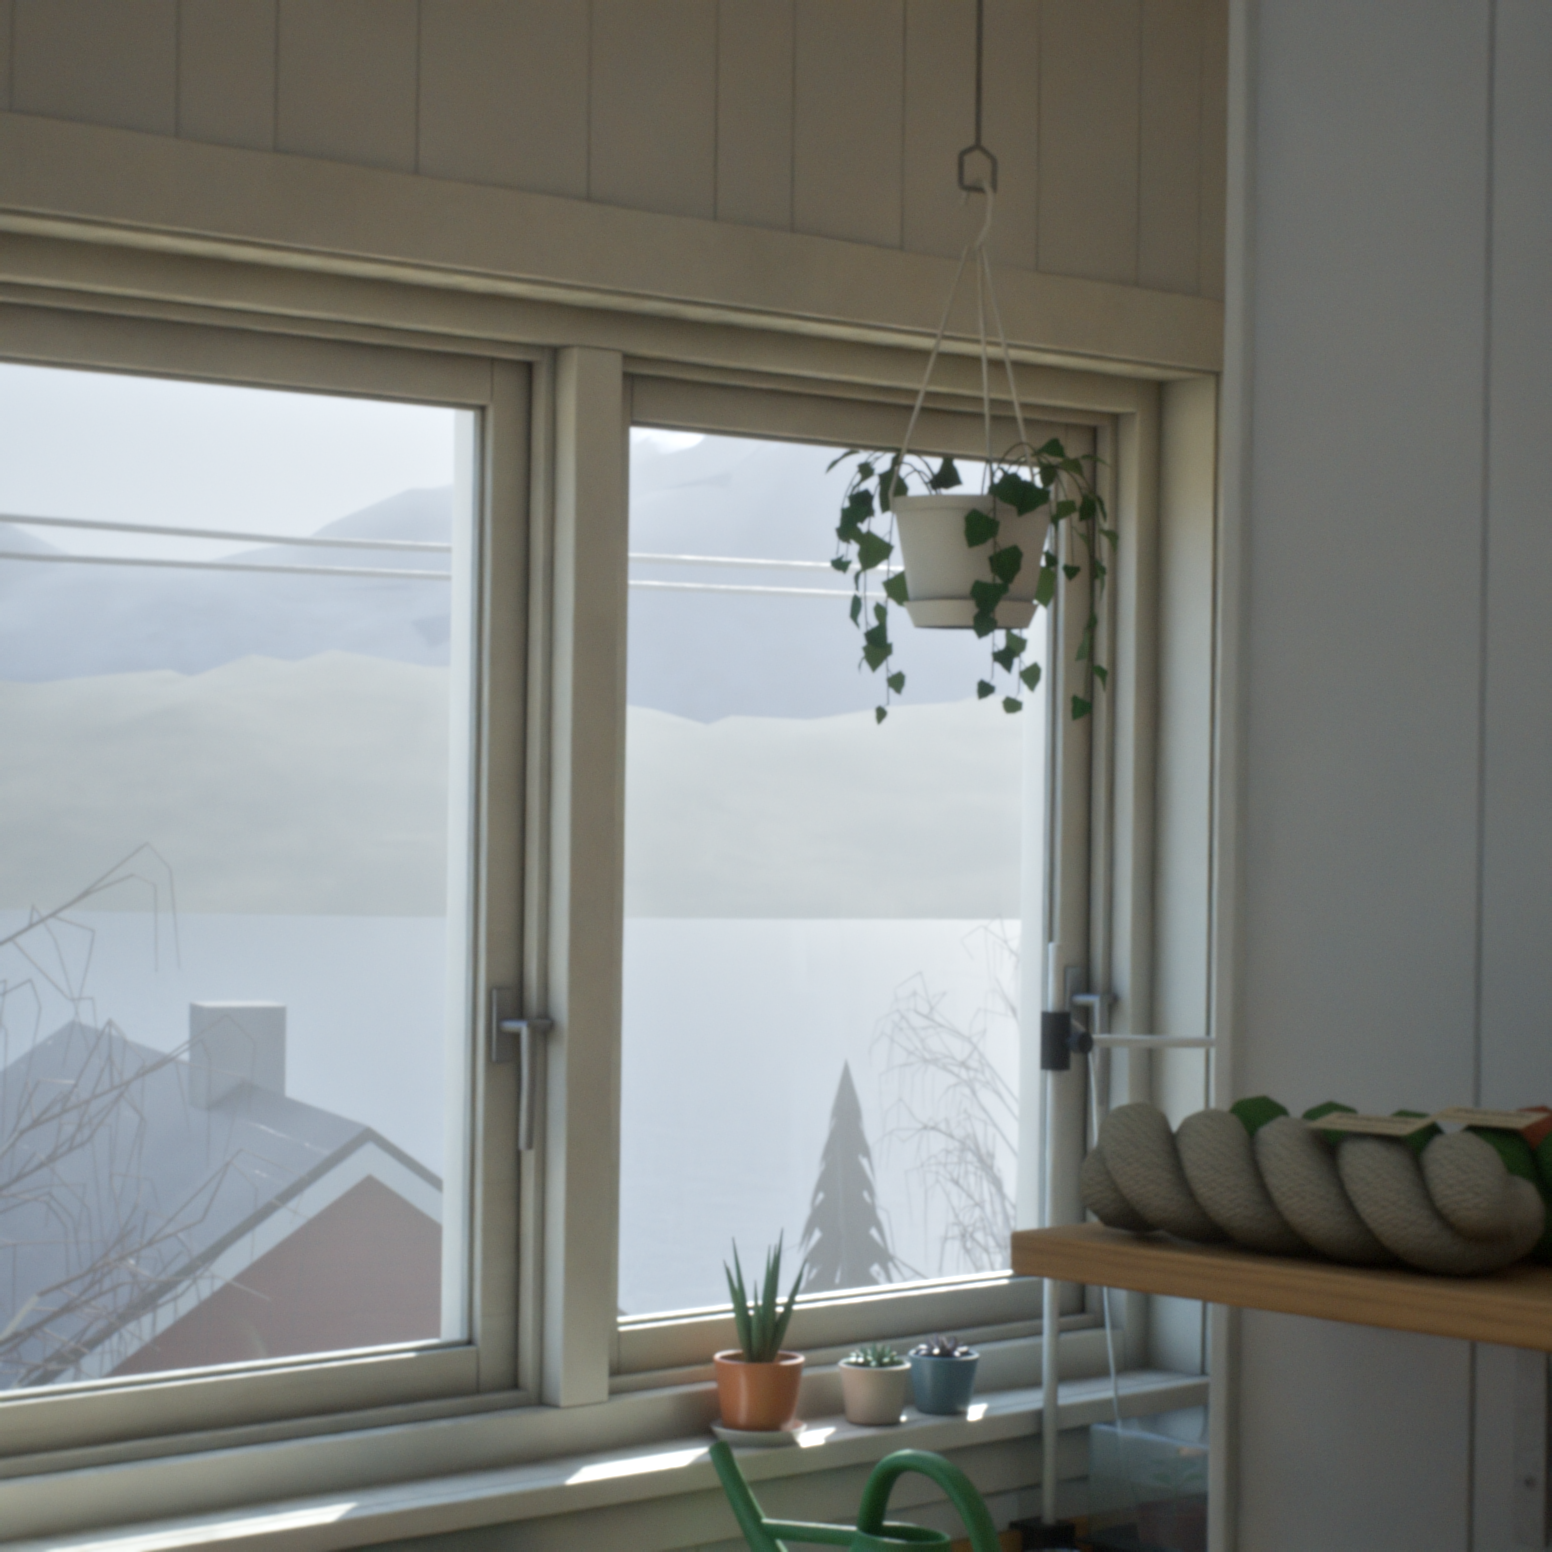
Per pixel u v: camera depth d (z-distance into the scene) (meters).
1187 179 3.966
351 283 3.290
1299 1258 1.589
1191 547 4.018
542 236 3.328
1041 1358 3.934
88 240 3.087
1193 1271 1.595
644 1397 3.545
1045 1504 3.764
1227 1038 1.848
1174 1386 3.927
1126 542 4.038
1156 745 4.052
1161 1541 3.704
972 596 3.187
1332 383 1.817
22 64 2.968
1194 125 3.973
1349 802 1.806
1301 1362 1.825
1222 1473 1.848
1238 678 1.847
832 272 3.581
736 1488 3.330
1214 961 3.996
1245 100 1.847
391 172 3.210
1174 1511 3.734
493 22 3.303
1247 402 1.850
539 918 3.486
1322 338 1.821
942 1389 3.719
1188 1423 3.970
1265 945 1.844
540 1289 3.492
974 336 3.721
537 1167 3.487
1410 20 1.784
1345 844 1.808
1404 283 1.785
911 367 3.783
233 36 3.109
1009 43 3.770
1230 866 1.848
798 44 3.564
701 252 3.462
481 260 3.279
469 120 3.285
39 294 3.102
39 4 2.978
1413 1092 1.776
